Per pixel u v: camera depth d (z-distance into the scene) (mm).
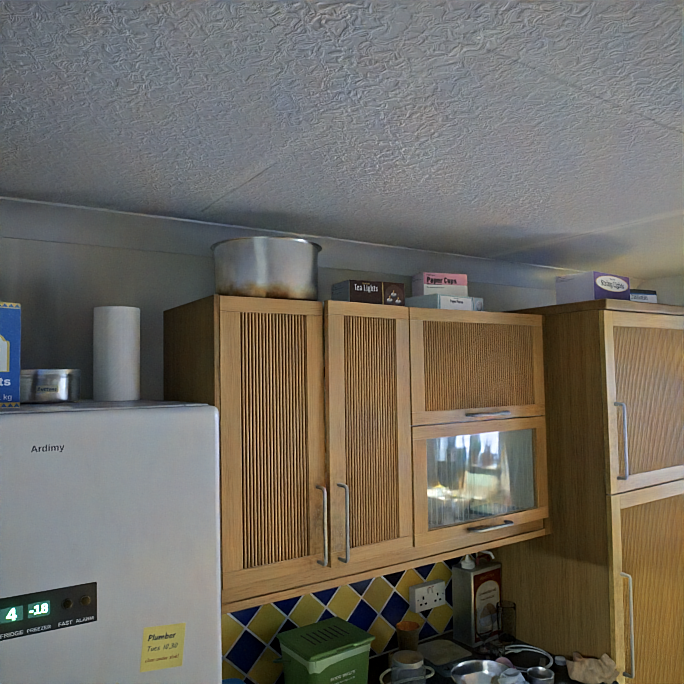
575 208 1713
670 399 2175
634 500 2006
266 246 1614
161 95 982
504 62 897
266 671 1886
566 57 884
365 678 1777
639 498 2023
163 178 1392
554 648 2097
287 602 1941
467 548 1878
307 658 1672
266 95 992
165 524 1068
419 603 2194
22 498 947
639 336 2090
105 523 1013
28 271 1593
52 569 963
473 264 2456
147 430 1061
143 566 1043
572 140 1206
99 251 1696
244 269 1617
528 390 2058
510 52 869
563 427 2090
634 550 2001
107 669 999
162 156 1254
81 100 991
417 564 1766
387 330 1733
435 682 1925
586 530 2005
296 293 1643
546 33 820
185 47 839
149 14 759
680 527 2165
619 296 2194
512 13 772
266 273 1611
